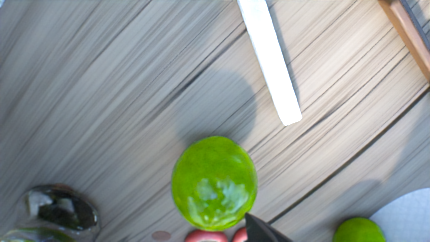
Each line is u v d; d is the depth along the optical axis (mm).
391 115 243
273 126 214
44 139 171
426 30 222
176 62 179
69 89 166
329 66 209
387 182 277
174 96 186
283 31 191
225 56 186
